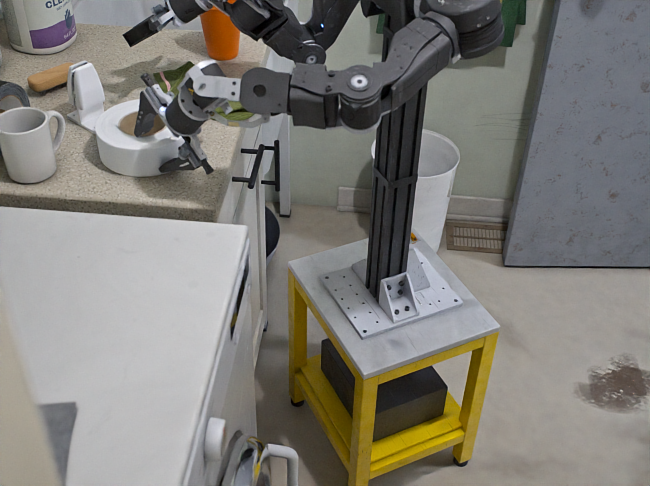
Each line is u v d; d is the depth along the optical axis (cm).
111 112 138.9
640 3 202.7
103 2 211.1
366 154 265.3
